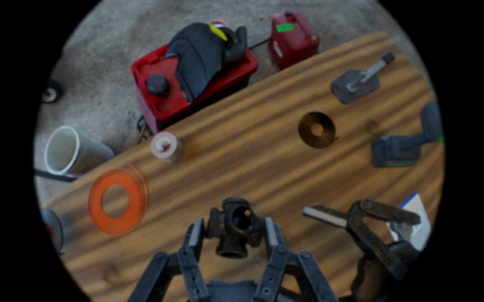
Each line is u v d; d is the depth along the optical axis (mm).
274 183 388
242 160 402
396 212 142
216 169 398
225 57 871
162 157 355
